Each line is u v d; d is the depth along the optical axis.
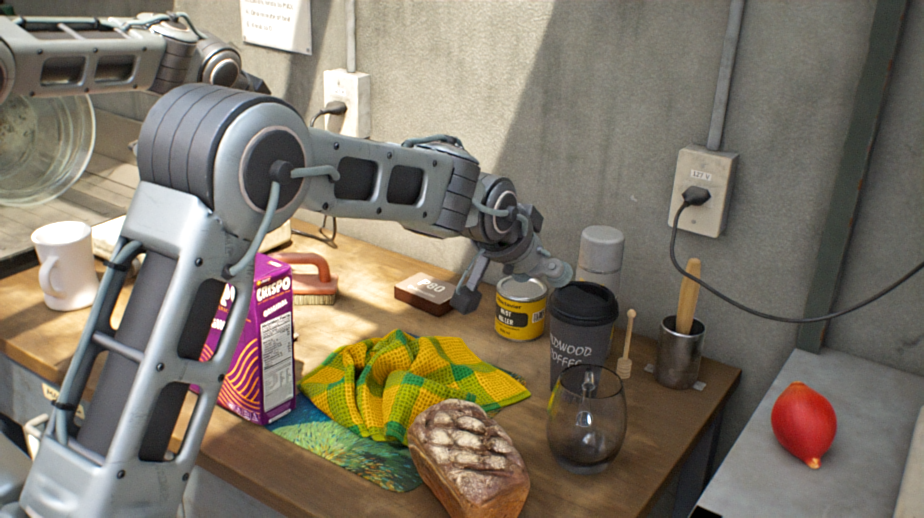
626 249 1.340
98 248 1.501
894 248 1.114
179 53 0.982
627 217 1.320
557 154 1.352
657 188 1.275
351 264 1.563
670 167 1.252
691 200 1.165
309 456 1.070
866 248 1.134
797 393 0.969
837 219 1.107
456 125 1.443
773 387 1.107
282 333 1.092
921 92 1.035
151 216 0.564
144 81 0.964
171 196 0.559
